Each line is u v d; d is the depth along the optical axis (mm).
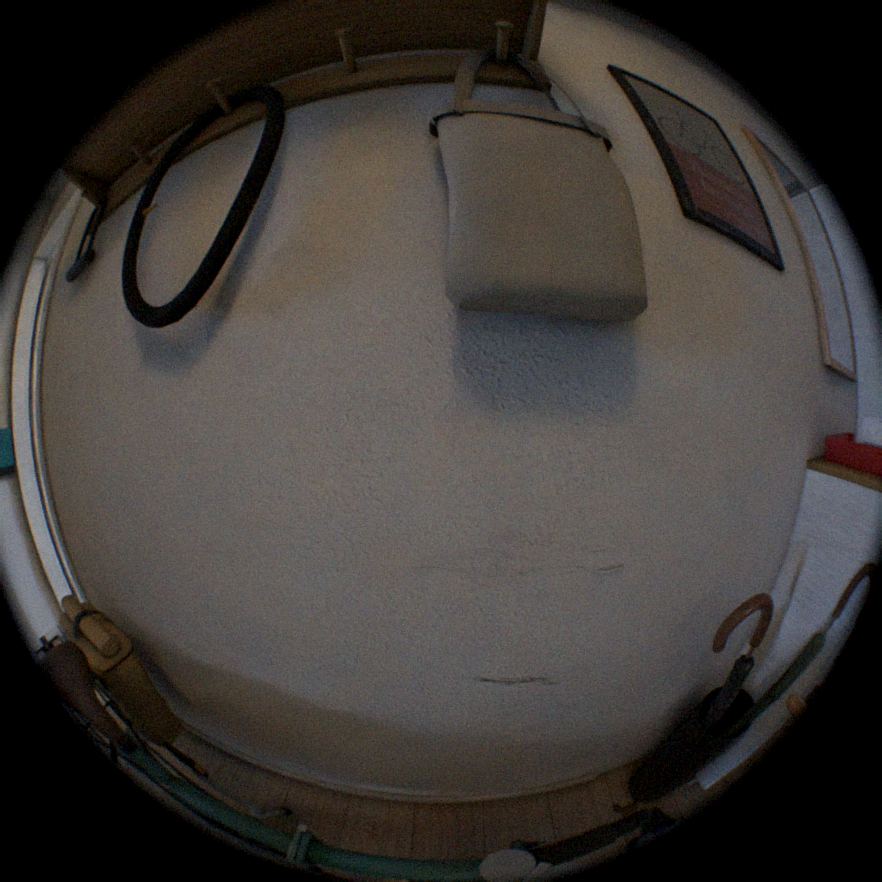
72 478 316
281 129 209
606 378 271
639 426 275
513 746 350
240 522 300
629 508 286
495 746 349
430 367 275
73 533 339
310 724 354
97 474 308
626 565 295
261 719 365
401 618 308
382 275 265
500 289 202
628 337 265
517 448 281
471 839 241
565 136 182
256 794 288
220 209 254
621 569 292
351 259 263
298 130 238
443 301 267
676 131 200
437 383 276
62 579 516
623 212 188
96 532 327
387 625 310
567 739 349
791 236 208
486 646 311
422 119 236
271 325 273
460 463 284
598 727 344
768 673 195
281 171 248
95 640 209
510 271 199
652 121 198
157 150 209
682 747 231
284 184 251
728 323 254
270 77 198
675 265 250
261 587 311
